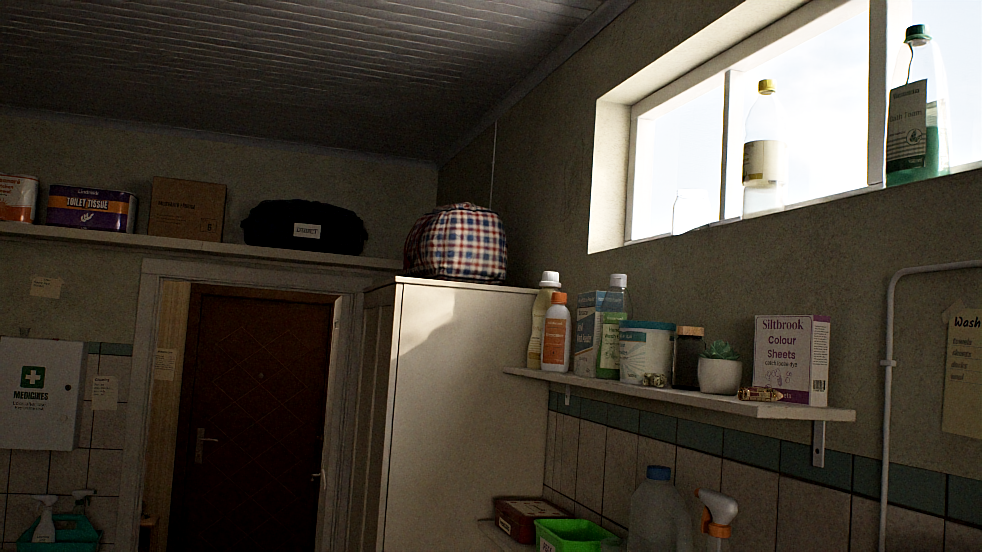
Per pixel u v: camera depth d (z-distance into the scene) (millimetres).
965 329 898
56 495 3300
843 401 1083
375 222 3777
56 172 3379
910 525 949
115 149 3456
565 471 2006
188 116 3313
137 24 2303
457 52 2372
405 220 3820
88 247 3381
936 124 1056
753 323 1300
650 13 1777
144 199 3480
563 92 2277
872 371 1036
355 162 3767
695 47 1639
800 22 1405
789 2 1398
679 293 1543
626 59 1880
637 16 1841
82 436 3345
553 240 2248
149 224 3245
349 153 3743
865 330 1056
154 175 3498
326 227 3463
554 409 2119
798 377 1096
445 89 2730
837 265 1120
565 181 2199
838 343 1104
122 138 3467
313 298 5530
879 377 1023
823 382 1083
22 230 3077
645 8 1804
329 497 3760
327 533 3746
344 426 3669
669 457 1520
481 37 2245
